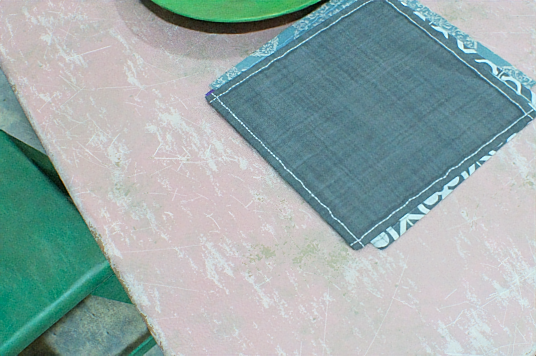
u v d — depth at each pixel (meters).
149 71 0.439
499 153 0.397
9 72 0.448
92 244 0.673
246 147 0.409
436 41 0.430
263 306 0.365
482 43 0.432
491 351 0.347
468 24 0.440
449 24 0.438
